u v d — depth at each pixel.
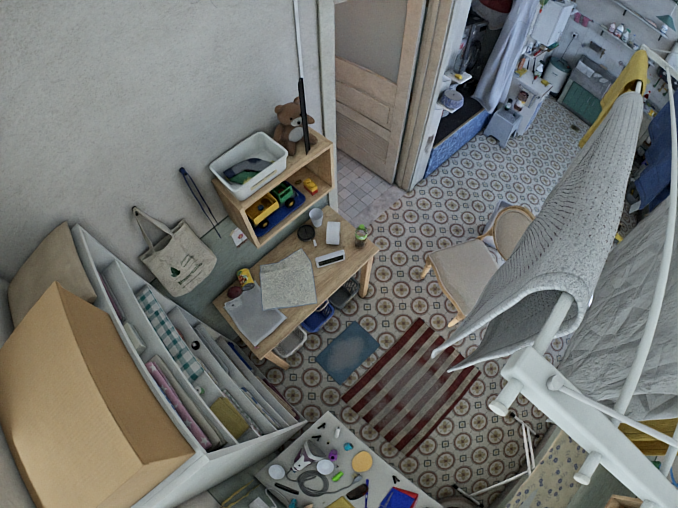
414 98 2.179
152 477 0.401
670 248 0.225
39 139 0.503
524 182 3.236
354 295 2.379
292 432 1.723
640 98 0.349
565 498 1.156
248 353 2.370
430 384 2.306
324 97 1.301
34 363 0.365
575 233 0.234
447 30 1.577
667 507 0.110
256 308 1.722
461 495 1.897
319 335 2.462
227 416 0.928
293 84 1.134
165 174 0.963
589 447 0.155
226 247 1.532
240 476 1.205
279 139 1.154
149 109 0.749
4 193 0.477
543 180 3.274
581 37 3.281
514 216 1.952
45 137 0.516
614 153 0.278
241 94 0.987
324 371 2.339
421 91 2.073
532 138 3.594
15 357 0.361
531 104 3.040
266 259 1.855
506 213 2.029
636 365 0.177
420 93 2.089
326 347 2.417
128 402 0.433
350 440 1.432
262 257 1.873
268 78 1.022
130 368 0.540
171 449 0.438
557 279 0.210
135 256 1.069
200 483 0.639
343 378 2.315
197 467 0.494
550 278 0.217
